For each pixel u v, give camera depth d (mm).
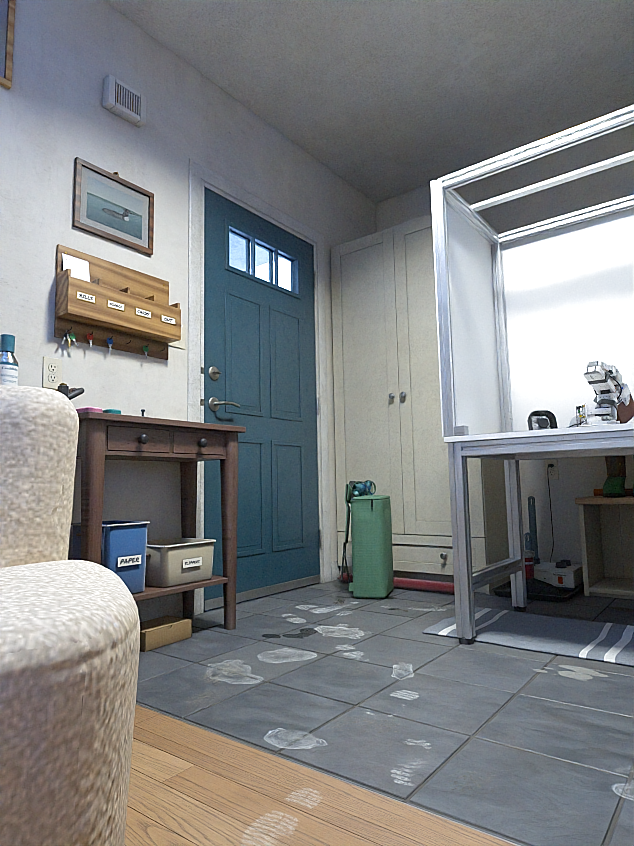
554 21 2473
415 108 3033
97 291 2083
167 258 2481
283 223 3161
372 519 2720
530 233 2482
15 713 494
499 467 3018
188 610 2319
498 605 2502
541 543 3179
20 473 956
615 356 2270
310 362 3271
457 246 2260
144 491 2286
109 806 598
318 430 3271
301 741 1205
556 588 2600
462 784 1020
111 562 1817
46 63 2095
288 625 2220
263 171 3065
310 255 3359
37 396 1014
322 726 1284
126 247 2314
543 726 1255
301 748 1173
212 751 1167
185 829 900
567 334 2391
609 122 1736
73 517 2035
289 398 3085
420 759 1115
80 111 2194
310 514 3152
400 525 3059
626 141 3062
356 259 3384
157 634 1939
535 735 1211
